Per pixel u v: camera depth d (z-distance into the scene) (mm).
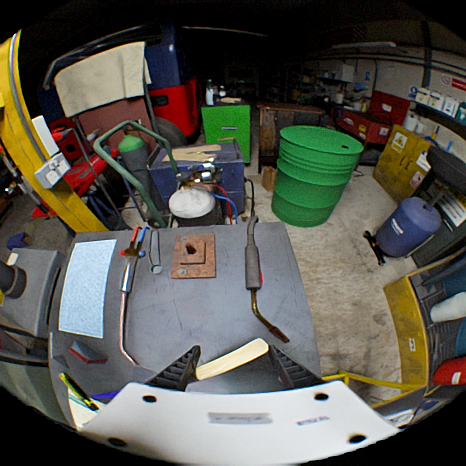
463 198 714
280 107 1523
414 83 1095
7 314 293
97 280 463
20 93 197
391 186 1883
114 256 537
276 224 622
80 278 462
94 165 1172
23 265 507
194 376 96
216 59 6503
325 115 3009
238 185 1342
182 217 770
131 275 471
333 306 1099
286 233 593
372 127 1766
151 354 315
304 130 1285
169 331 370
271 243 567
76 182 1011
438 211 983
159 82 1655
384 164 1928
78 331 325
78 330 327
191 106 2260
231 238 586
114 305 412
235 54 6236
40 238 1594
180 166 1161
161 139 838
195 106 2462
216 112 1642
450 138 1040
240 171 1234
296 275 483
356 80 2162
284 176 1357
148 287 463
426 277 825
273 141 1887
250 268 462
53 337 284
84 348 269
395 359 643
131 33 1252
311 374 74
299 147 1072
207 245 555
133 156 1141
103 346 309
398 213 1071
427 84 904
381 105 1857
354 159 1058
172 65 1479
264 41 5486
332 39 1877
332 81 2688
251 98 7570
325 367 748
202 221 807
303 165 1151
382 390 437
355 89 2330
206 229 616
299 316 395
